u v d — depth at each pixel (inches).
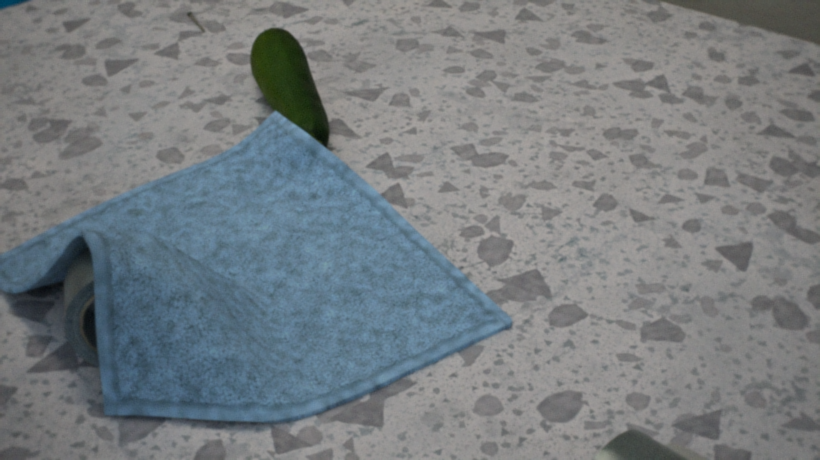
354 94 39.50
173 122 37.96
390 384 26.88
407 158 35.75
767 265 30.75
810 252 31.25
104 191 34.30
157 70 41.40
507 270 30.70
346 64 41.54
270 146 35.01
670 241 31.78
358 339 28.07
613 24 44.56
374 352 27.65
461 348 27.91
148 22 45.23
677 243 31.70
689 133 37.05
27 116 38.57
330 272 30.44
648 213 33.00
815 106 38.74
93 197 34.02
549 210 33.17
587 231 32.24
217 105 38.95
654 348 27.87
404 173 34.99
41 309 29.35
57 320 28.96
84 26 45.09
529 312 29.15
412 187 34.30
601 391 26.58
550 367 27.33
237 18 45.34
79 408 26.14
